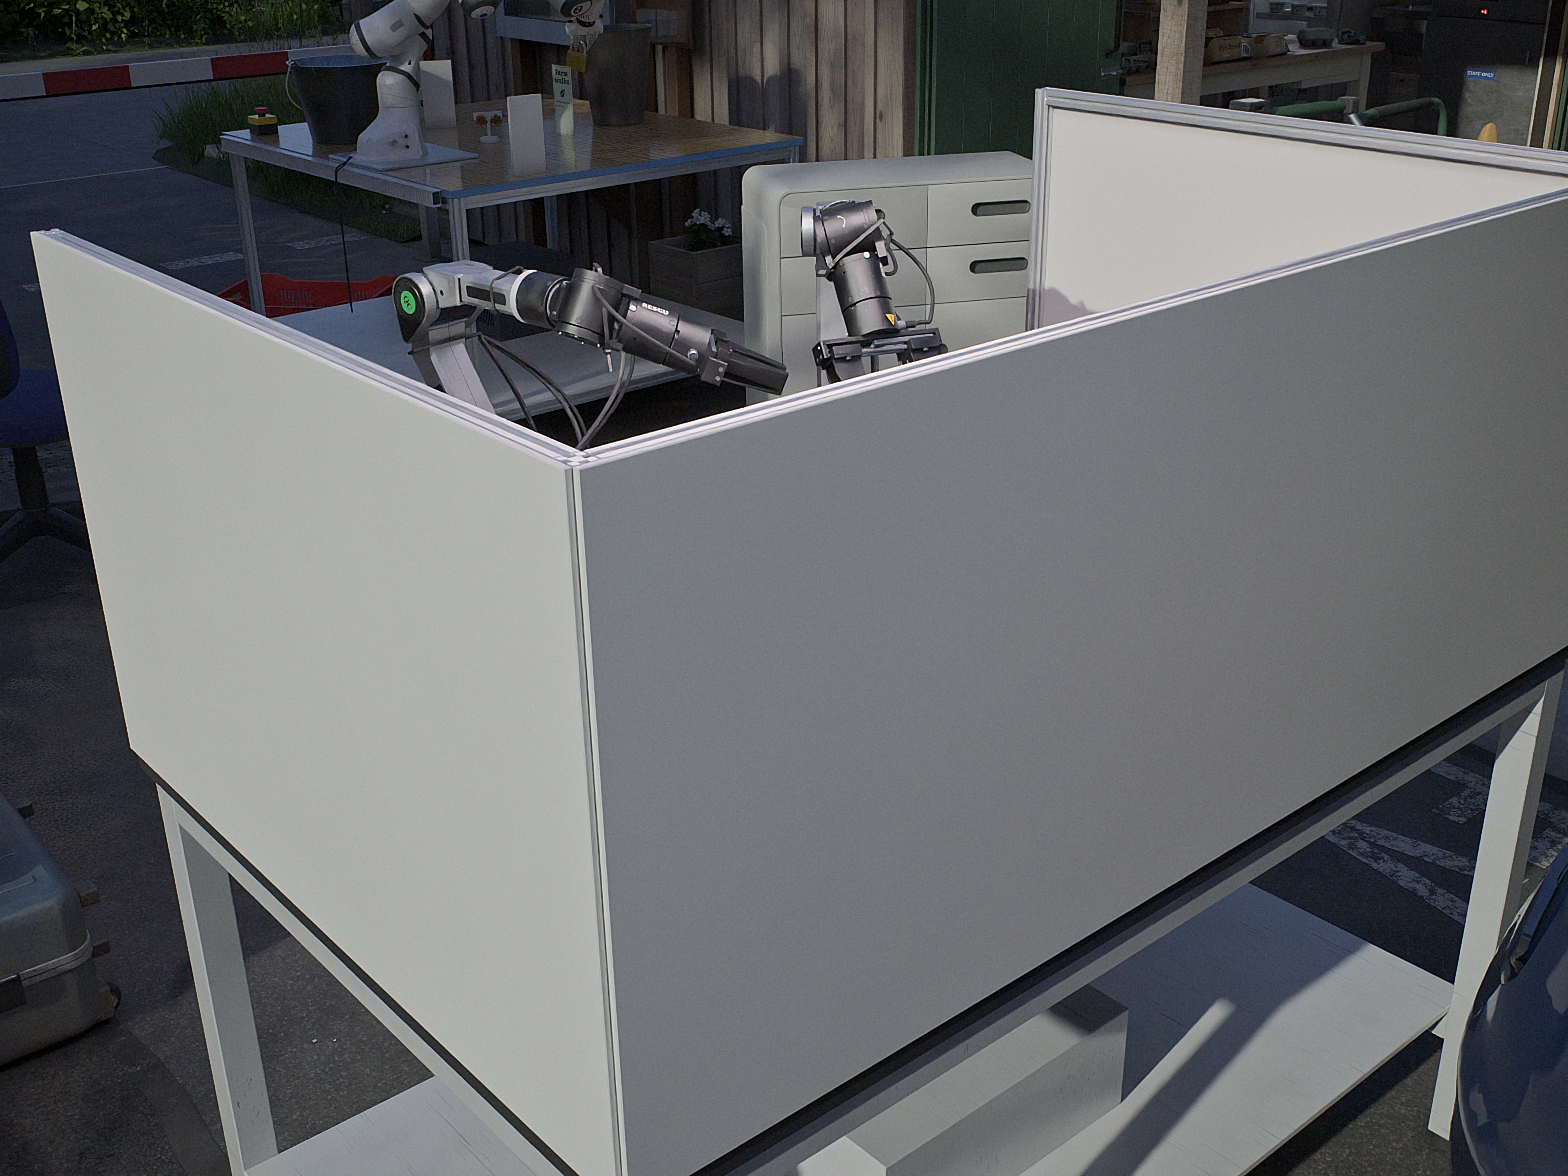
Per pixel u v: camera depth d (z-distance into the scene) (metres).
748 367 1.822
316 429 1.213
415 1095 2.140
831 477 1.103
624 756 1.057
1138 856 1.504
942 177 4.427
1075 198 2.460
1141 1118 2.087
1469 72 8.496
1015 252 4.525
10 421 3.980
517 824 1.141
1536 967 1.529
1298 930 2.444
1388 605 1.674
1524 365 1.713
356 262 7.524
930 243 4.451
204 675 1.560
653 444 1.005
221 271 7.396
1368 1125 2.408
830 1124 1.347
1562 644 1.999
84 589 4.214
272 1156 2.042
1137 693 1.422
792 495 1.084
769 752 1.144
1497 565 1.814
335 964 1.554
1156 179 2.342
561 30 6.426
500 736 1.124
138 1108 2.467
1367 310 1.479
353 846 1.389
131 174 9.670
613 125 5.461
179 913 2.922
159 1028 2.636
